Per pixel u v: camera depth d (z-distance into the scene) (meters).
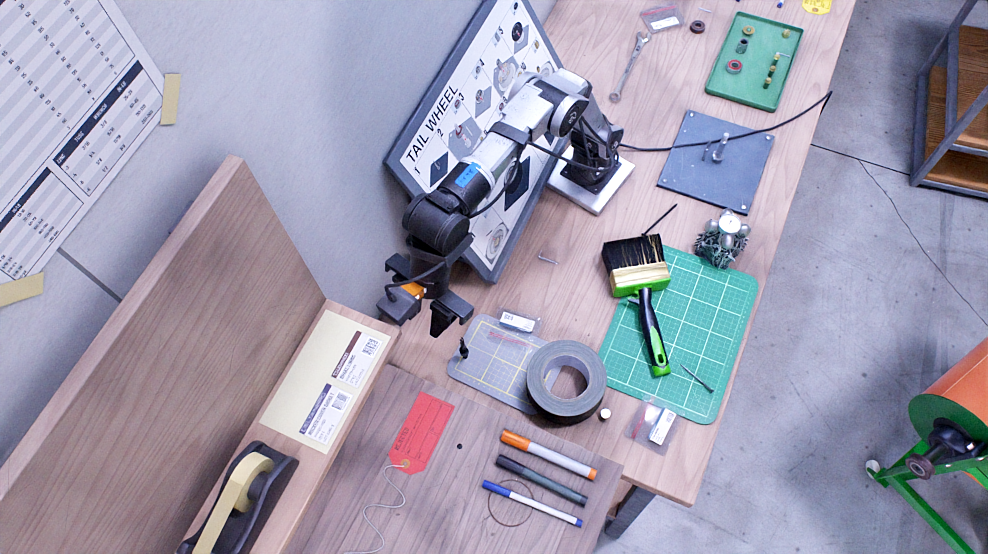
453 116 1.197
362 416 1.116
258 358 0.870
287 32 0.764
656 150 1.450
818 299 2.240
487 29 1.242
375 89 0.994
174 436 0.761
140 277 0.647
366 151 1.036
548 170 1.402
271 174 0.833
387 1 0.937
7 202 0.524
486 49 1.245
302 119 0.851
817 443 2.044
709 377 1.236
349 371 0.936
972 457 1.540
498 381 1.252
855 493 1.978
